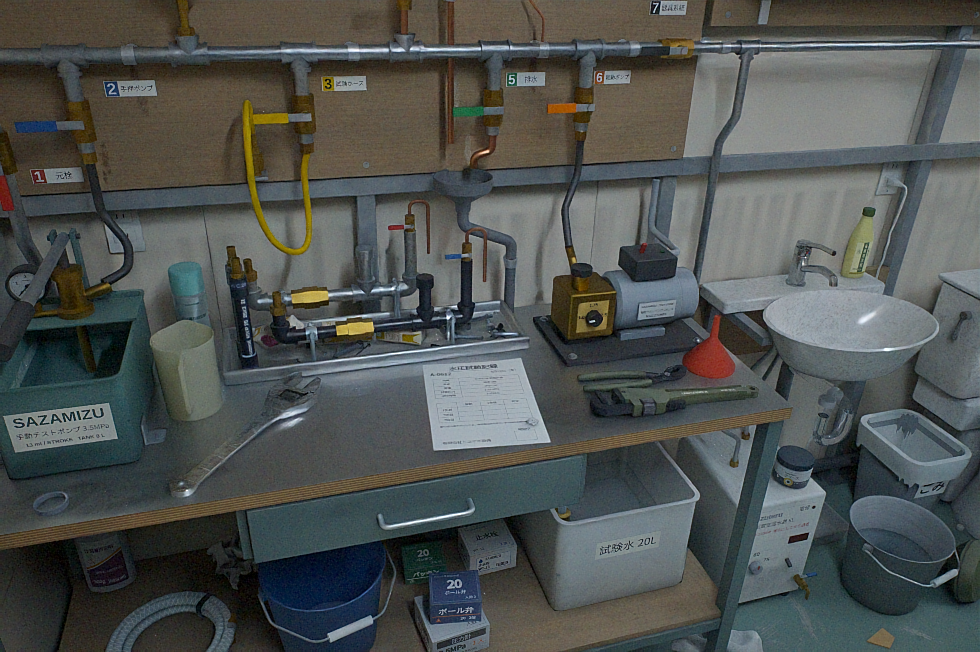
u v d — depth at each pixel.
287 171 1.543
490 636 1.687
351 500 1.275
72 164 1.423
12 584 1.563
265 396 1.466
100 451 1.246
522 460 1.347
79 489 1.212
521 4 1.525
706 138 1.873
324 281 1.756
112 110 1.401
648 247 1.674
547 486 1.391
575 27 1.577
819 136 1.966
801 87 1.884
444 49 1.461
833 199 2.073
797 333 1.953
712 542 1.999
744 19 1.696
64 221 1.534
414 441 1.351
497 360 1.613
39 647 1.672
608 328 1.648
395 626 1.704
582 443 1.370
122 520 1.168
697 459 2.035
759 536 1.918
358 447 1.331
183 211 1.593
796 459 1.909
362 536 1.318
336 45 1.411
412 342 1.640
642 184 1.880
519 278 1.902
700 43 1.611
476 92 1.580
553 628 1.712
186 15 1.318
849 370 1.751
